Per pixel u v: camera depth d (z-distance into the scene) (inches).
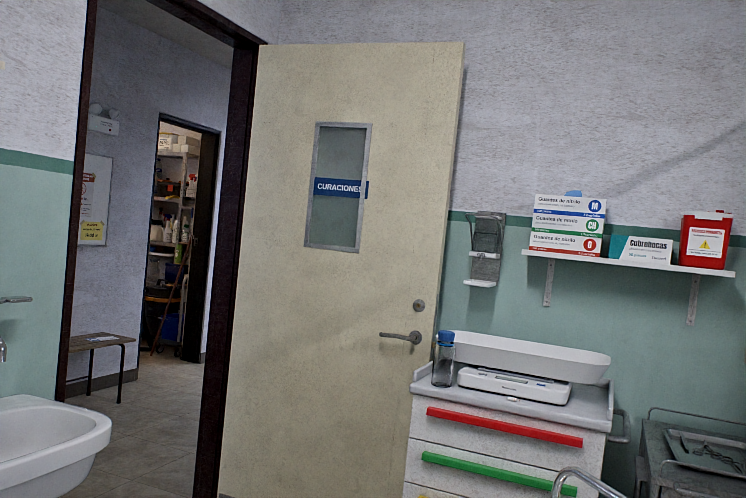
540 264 89.46
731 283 80.58
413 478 75.64
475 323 92.97
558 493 57.37
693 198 82.17
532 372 75.49
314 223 96.66
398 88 90.81
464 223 93.55
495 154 91.80
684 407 82.62
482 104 92.50
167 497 115.63
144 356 222.52
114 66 169.34
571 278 87.89
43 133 65.21
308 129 96.27
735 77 80.36
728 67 80.65
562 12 88.29
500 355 76.27
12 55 60.99
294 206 97.20
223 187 104.39
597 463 67.84
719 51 81.03
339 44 94.30
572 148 87.79
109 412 159.23
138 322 189.09
